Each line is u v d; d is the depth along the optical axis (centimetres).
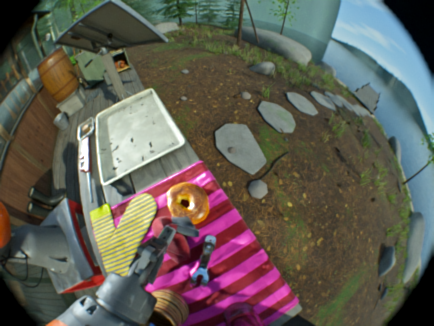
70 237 36.2
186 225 29.6
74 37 47.4
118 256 26.1
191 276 24.9
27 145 67.5
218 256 28.0
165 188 35.5
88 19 34.6
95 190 34.5
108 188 35.0
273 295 22.5
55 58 73.4
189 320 19.6
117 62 201.4
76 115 153.5
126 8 36.6
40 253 18.6
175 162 39.3
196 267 26.1
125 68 202.5
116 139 43.3
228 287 24.3
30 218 50.3
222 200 34.1
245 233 30.4
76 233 38.7
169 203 31.6
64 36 39.7
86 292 55.1
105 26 51.1
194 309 21.3
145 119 47.4
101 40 71.6
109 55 78.7
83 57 130.6
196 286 24.4
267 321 18.7
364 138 142.1
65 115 146.2
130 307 8.7
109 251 26.4
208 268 26.6
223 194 35.1
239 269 26.4
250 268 26.5
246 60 232.9
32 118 77.1
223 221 31.9
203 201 31.2
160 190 35.3
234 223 31.5
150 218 31.6
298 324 18.3
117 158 39.7
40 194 66.8
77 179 104.5
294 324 19.3
